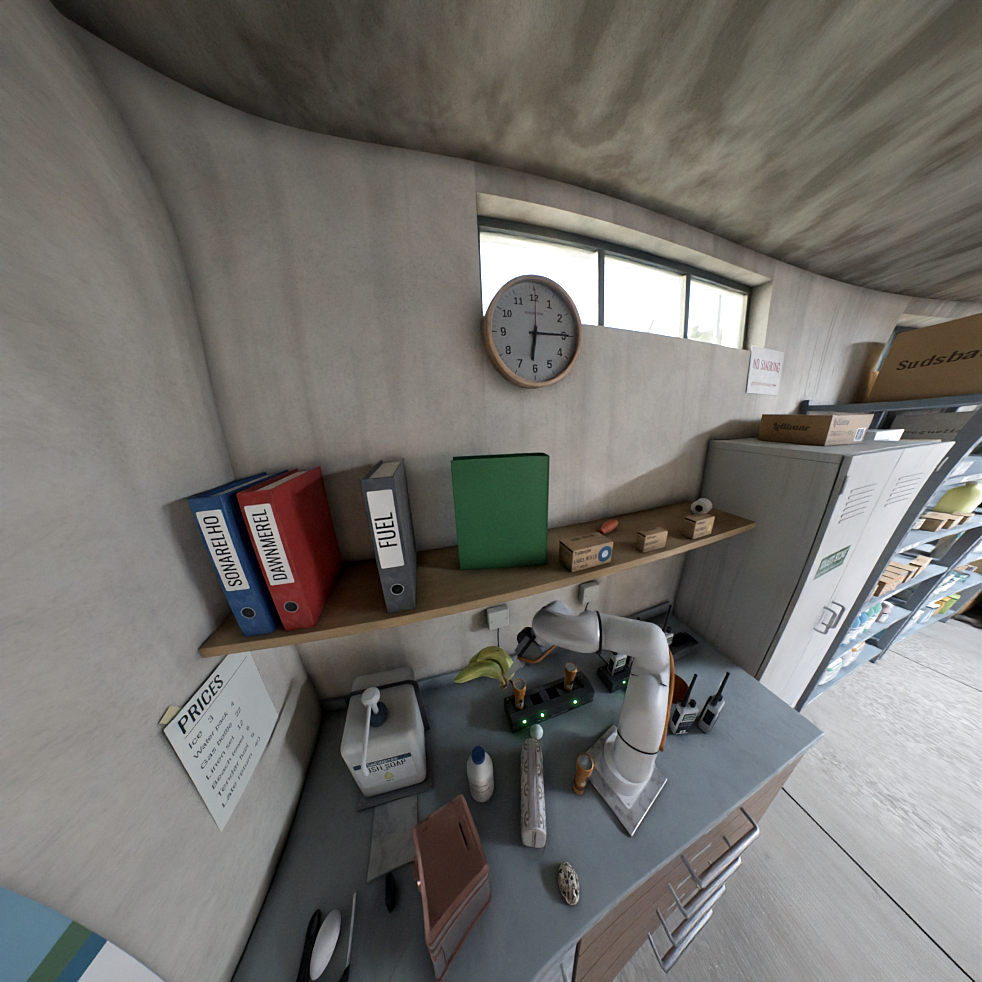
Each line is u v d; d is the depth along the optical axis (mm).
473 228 579
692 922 632
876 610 1233
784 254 839
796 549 732
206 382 501
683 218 703
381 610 521
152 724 319
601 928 483
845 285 1031
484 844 509
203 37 355
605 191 623
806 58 407
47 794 250
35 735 242
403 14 330
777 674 908
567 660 1008
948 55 454
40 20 346
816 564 702
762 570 838
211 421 514
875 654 1486
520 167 554
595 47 361
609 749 626
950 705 1355
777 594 791
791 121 470
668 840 493
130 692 301
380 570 482
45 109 319
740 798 542
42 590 247
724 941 770
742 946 768
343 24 337
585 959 505
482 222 645
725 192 600
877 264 921
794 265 901
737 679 827
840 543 729
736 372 955
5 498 235
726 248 790
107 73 378
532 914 424
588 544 628
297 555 454
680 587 1199
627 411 846
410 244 554
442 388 667
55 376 271
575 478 857
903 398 1149
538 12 333
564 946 401
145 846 308
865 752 1153
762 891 837
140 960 316
